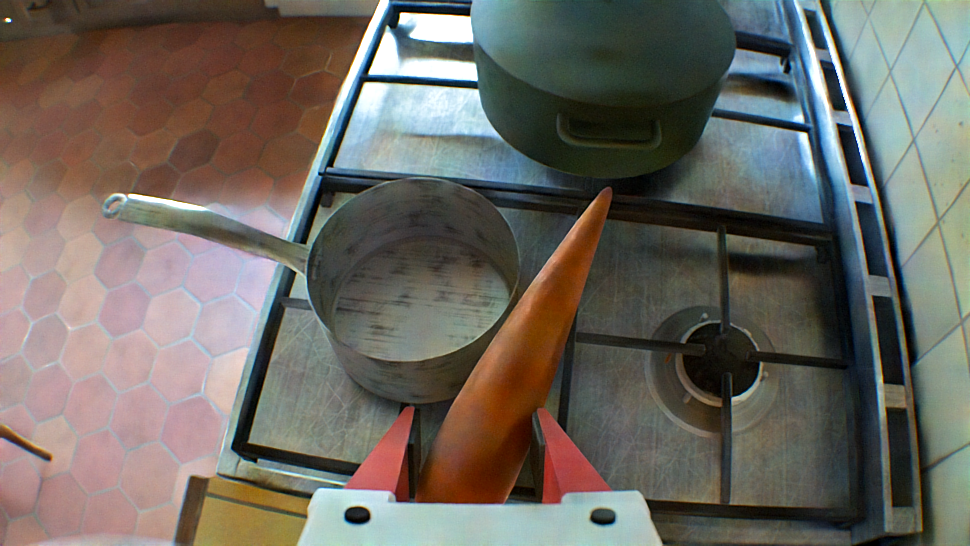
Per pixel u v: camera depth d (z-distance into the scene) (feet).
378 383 1.652
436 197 1.825
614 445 1.823
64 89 6.795
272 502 1.641
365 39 2.637
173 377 4.963
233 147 6.171
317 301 1.711
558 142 1.997
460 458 0.748
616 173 2.082
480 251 1.963
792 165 2.338
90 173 6.070
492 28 1.947
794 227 2.050
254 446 1.677
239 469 1.751
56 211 5.831
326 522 0.459
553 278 0.893
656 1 1.973
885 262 1.880
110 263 5.507
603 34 1.878
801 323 2.009
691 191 2.265
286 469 1.779
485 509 0.491
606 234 2.171
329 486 1.736
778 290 2.069
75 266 5.494
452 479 0.736
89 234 5.676
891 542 1.584
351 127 2.410
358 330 1.843
